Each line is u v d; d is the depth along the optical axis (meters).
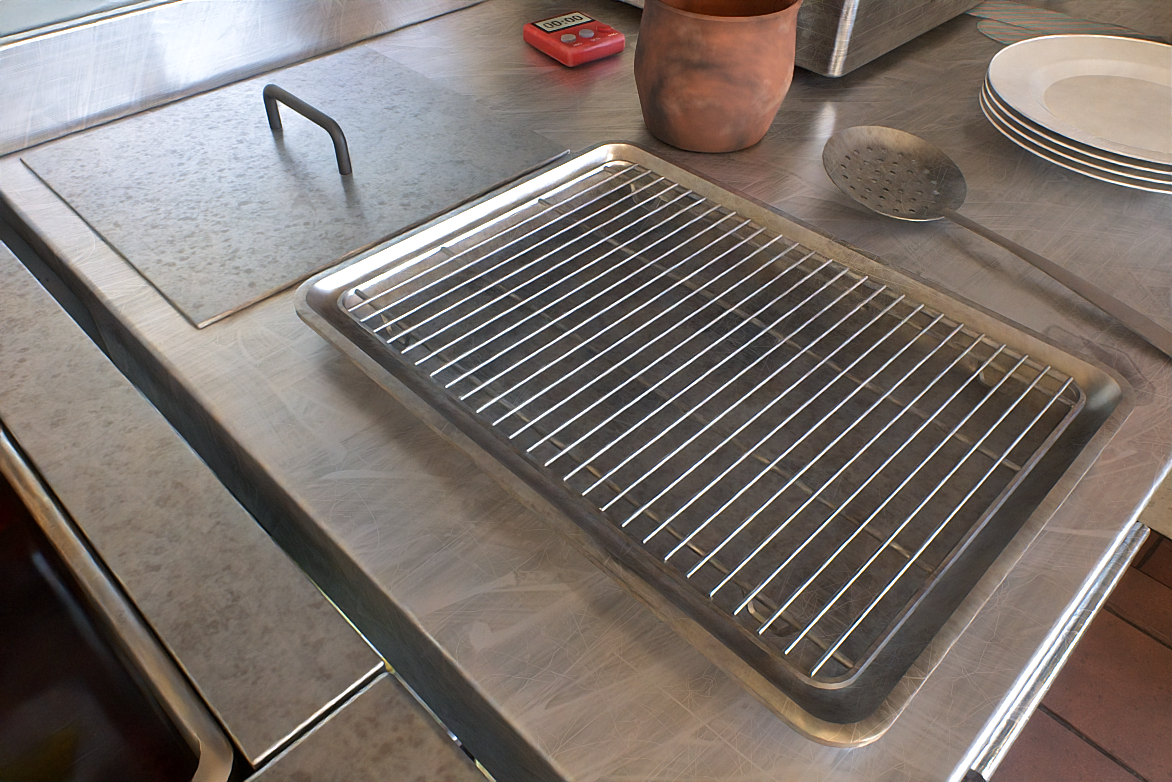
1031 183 0.681
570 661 0.377
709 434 0.476
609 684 0.370
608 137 0.724
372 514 0.434
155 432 0.472
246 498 0.683
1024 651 0.385
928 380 0.511
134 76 0.723
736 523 0.432
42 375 0.503
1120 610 1.447
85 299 0.594
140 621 0.391
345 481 0.449
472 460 0.432
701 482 0.451
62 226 0.615
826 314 0.555
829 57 0.772
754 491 0.447
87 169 0.664
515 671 0.374
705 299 0.564
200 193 0.641
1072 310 0.564
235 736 0.351
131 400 0.489
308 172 0.665
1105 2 0.973
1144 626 1.426
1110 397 0.475
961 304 0.527
